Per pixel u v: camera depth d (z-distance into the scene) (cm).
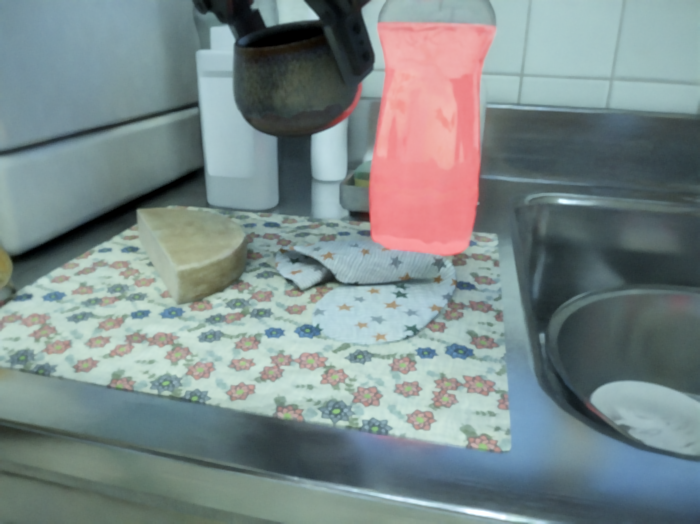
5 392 27.3
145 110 56.3
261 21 34.5
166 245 38.5
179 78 62.2
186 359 30.4
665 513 20.7
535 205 64.3
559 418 26.2
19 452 25.9
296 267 40.5
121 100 52.2
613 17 62.7
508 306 37.3
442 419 25.9
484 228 52.4
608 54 64.3
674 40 62.1
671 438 50.1
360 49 29.0
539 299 68.9
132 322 34.0
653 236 63.2
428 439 24.7
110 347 31.4
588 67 65.3
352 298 37.0
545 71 66.6
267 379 28.7
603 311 56.7
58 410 26.1
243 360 30.3
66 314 34.8
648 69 63.9
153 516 27.2
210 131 54.1
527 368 30.3
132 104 54.0
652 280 65.0
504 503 21.3
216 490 23.6
